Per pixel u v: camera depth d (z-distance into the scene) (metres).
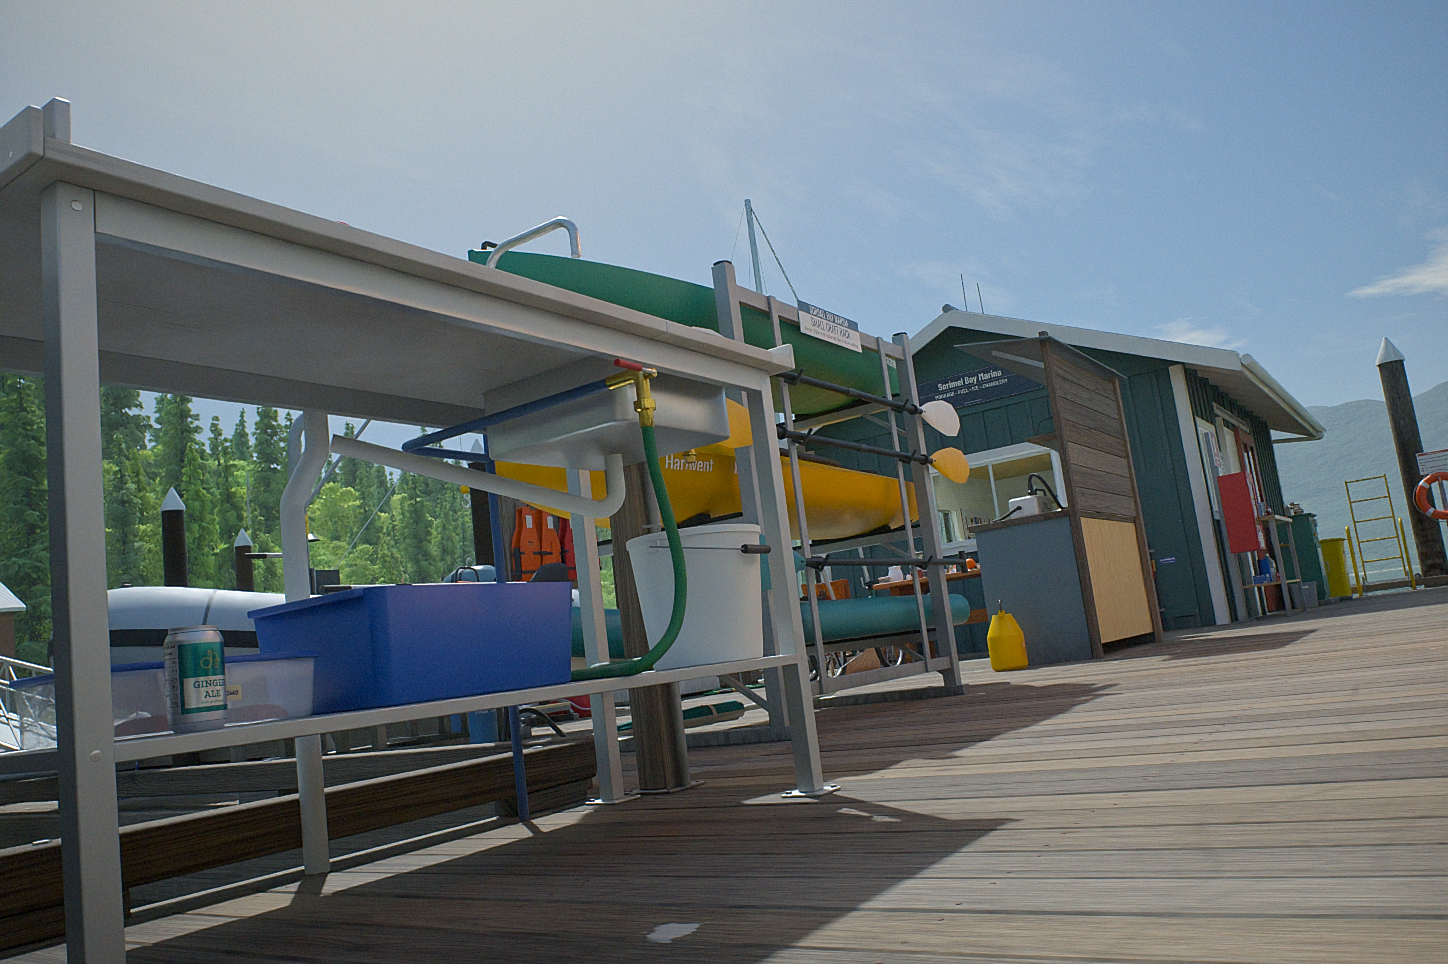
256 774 3.511
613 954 1.150
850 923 1.158
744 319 3.999
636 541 2.164
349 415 2.082
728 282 3.784
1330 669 3.553
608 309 1.851
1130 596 7.462
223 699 1.300
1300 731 2.183
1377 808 1.370
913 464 4.917
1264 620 9.585
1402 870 1.073
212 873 3.541
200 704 1.274
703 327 3.872
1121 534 7.567
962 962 0.971
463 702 1.487
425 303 1.564
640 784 2.590
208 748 1.180
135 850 1.726
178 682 1.273
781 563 2.255
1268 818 1.402
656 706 2.576
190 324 1.637
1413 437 14.396
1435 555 14.165
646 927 1.254
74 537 1.104
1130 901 1.097
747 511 3.682
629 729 3.936
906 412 4.950
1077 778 1.962
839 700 5.052
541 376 2.142
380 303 1.511
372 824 2.098
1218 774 1.797
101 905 1.058
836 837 1.680
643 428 1.889
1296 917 0.977
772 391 4.625
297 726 1.274
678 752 2.571
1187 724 2.562
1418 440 14.397
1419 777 1.538
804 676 2.232
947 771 2.291
